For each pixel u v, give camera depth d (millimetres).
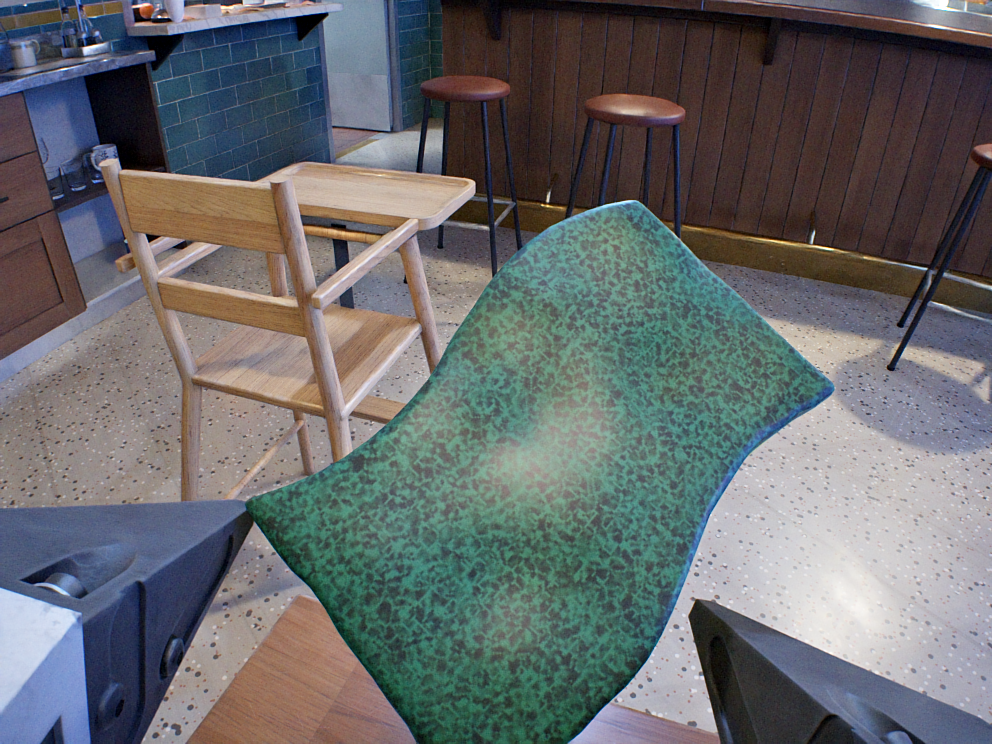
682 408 128
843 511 1546
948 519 1516
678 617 1290
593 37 2517
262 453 1691
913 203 2396
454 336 131
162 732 1044
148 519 97
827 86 2305
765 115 2440
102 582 76
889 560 1410
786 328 2334
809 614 1291
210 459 1662
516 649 106
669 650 1225
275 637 419
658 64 2485
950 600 1307
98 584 76
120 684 70
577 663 107
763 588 1351
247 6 2967
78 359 2052
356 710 378
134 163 2396
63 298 2029
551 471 119
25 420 1767
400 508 114
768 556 1427
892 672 1167
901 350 2062
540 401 126
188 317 2307
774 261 2733
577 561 113
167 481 1585
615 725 374
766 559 1420
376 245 929
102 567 79
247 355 1067
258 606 1286
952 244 1871
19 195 1798
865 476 1656
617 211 142
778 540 1468
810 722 86
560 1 2468
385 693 103
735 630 115
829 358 2163
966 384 2041
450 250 2861
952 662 1177
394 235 963
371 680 396
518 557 113
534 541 114
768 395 130
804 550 1441
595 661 107
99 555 80
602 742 365
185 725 1059
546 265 136
